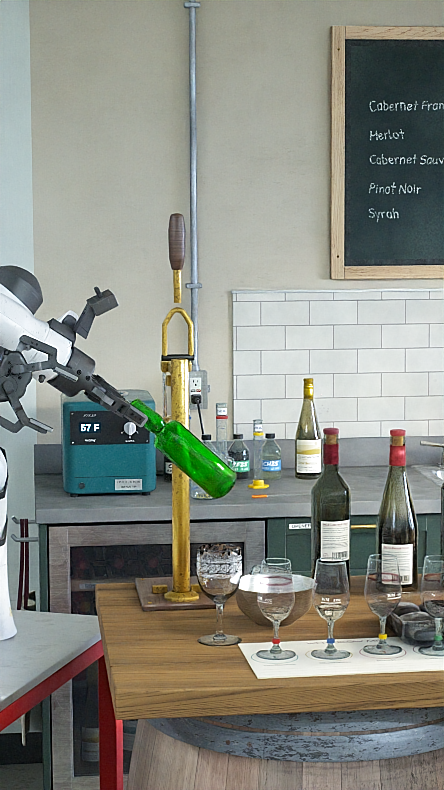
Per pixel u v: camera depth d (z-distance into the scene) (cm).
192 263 497.4
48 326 268.2
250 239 501.7
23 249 494.0
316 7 496.2
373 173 502.2
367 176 502.1
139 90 492.8
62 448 466.0
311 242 504.0
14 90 488.5
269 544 453.5
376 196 503.1
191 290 498.6
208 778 265.4
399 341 509.7
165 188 497.0
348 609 298.4
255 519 454.7
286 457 508.4
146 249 498.3
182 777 269.0
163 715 250.0
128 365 501.7
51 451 499.6
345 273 503.7
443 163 504.4
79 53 489.5
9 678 291.7
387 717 262.1
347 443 510.1
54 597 448.1
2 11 485.5
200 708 250.6
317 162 501.5
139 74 492.3
